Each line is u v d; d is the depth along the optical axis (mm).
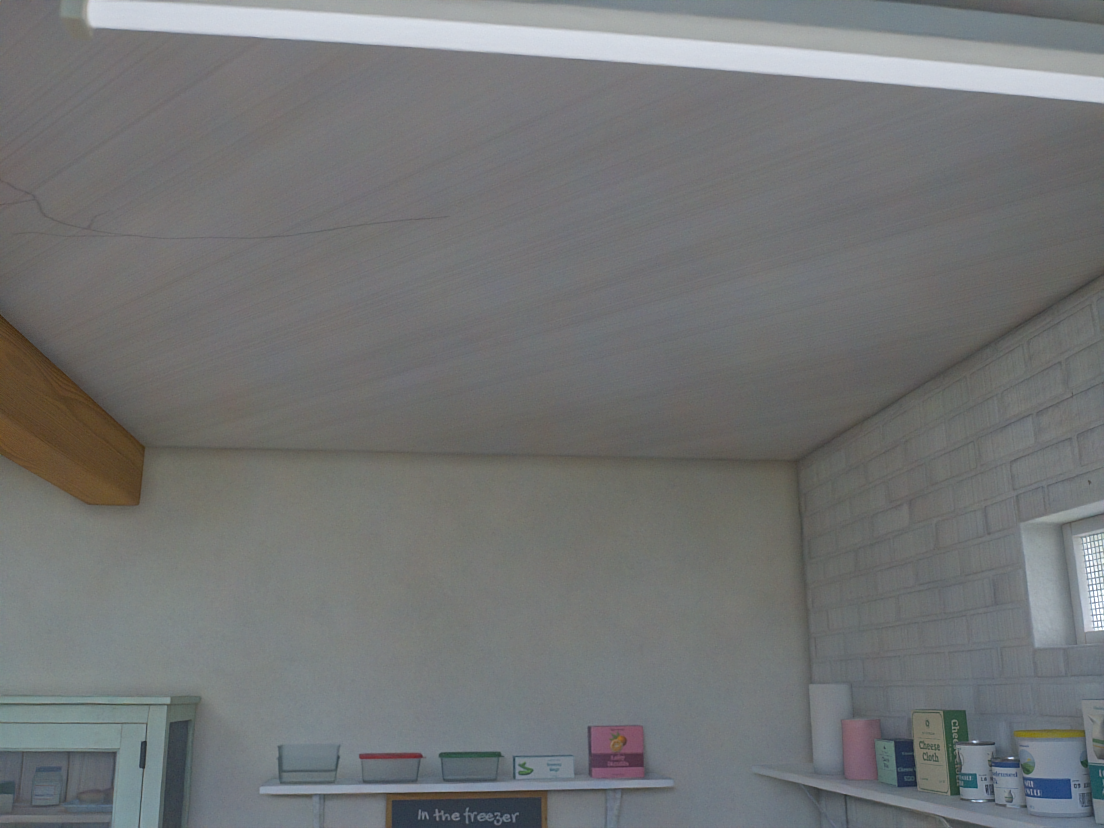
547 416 2735
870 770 2429
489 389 2486
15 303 1905
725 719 3057
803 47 1095
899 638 2550
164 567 2955
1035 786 1697
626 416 2742
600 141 1364
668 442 3034
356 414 2699
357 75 1210
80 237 1631
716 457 3237
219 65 1186
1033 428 2012
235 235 1633
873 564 2714
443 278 1815
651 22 1052
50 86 1219
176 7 982
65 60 1169
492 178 1461
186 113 1284
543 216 1580
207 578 2964
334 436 2930
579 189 1495
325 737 2892
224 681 2895
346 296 1892
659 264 1763
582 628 3072
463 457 3162
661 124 1323
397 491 3107
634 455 3199
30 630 2859
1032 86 1102
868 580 2741
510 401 2590
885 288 1874
